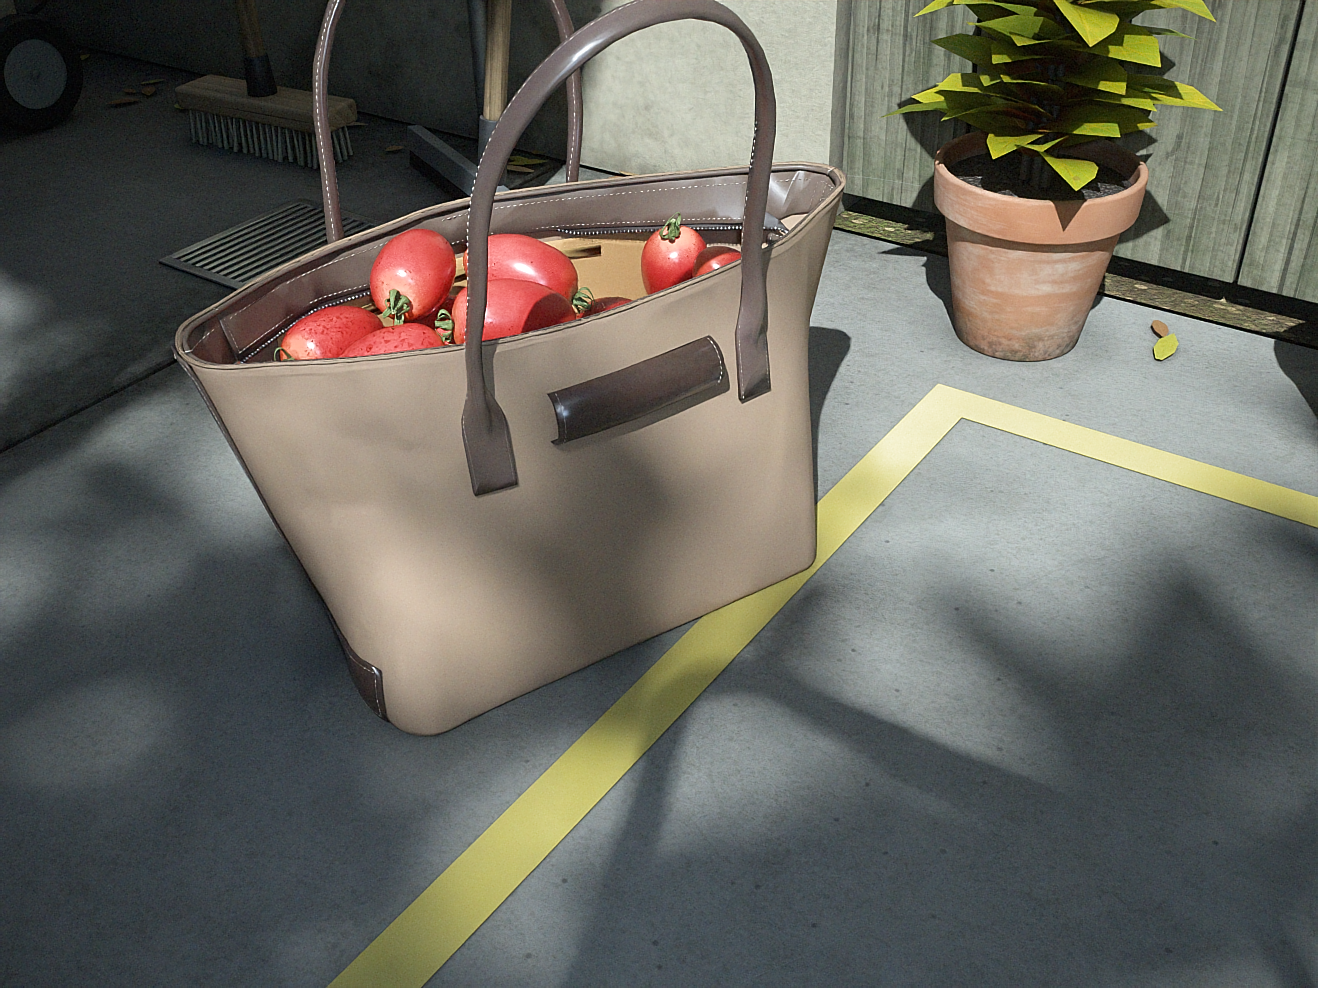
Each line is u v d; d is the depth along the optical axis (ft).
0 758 2.632
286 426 2.411
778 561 2.994
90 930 2.286
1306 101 3.632
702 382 2.618
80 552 3.196
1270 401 3.630
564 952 2.230
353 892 2.343
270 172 5.241
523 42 5.085
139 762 2.616
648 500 2.711
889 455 3.449
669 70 4.753
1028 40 3.228
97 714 2.731
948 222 3.753
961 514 3.233
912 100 4.329
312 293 2.768
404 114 5.666
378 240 2.838
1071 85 3.631
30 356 4.026
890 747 2.601
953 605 2.951
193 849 2.431
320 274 2.765
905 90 4.326
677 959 2.213
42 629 2.960
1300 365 3.789
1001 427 3.547
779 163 3.083
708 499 2.810
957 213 3.617
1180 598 2.950
